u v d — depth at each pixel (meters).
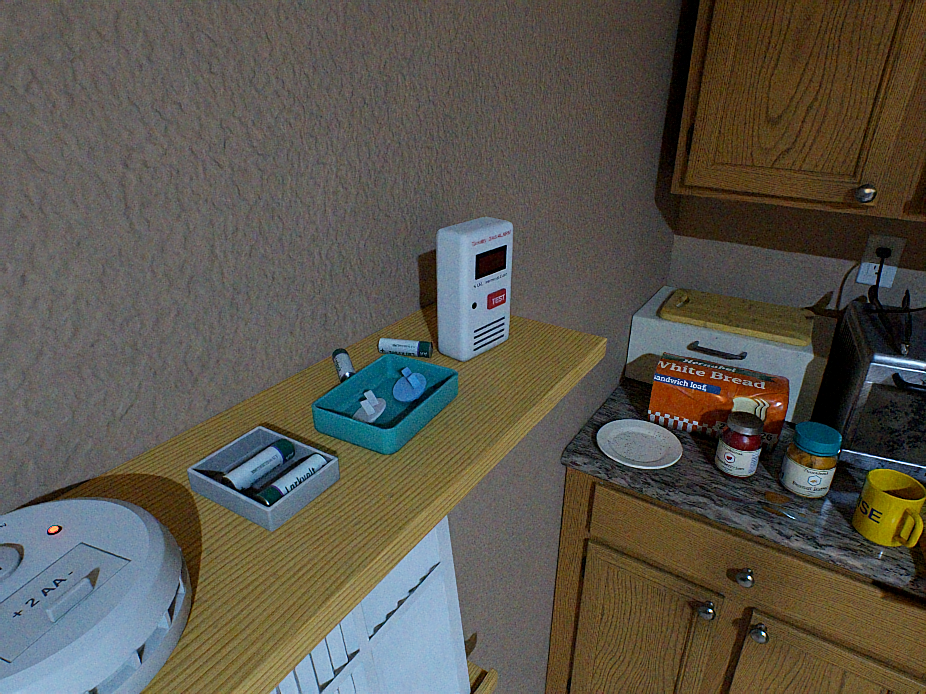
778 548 1.041
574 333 0.595
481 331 0.534
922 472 1.059
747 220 1.440
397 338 0.581
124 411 0.394
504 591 1.104
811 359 1.205
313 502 0.365
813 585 1.007
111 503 0.304
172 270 0.399
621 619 1.288
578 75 0.845
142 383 0.400
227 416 0.452
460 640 0.805
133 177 0.363
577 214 0.965
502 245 0.521
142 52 0.350
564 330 0.601
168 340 0.409
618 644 1.320
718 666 1.206
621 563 1.219
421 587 0.708
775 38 1.022
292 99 0.447
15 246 0.320
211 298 0.429
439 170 0.623
